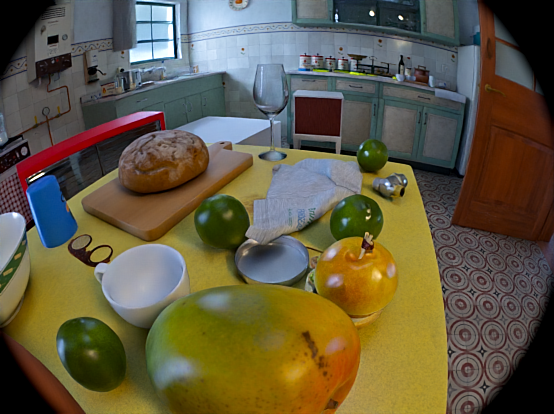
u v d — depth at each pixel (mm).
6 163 889
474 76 1688
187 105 2631
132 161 440
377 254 223
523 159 1152
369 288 206
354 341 143
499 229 1453
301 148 2831
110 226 417
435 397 158
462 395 624
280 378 108
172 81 2279
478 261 1278
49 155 935
